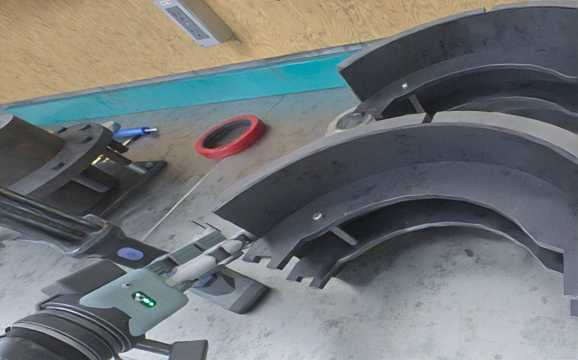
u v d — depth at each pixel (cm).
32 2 77.6
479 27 48.0
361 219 42.7
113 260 35.4
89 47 87.2
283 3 67.3
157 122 98.4
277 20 70.9
